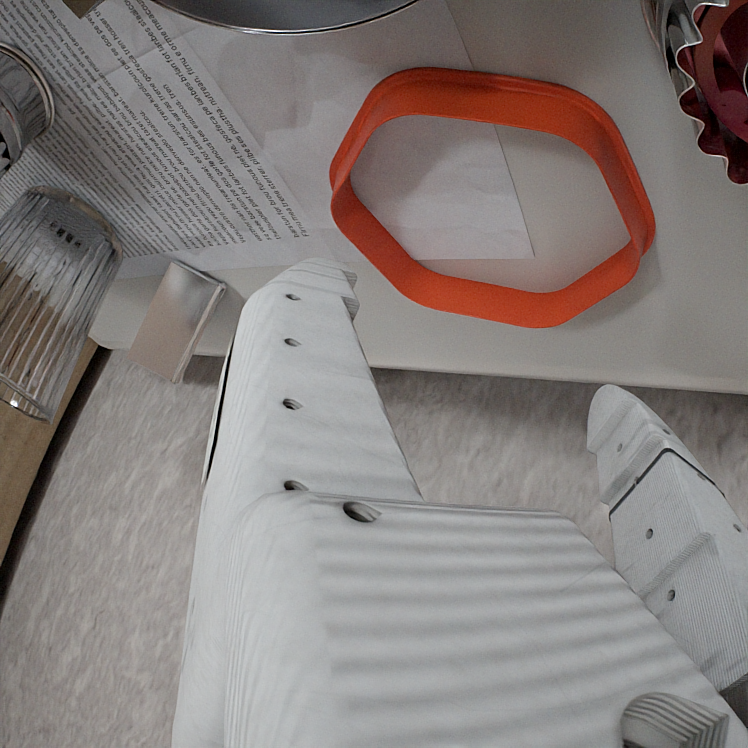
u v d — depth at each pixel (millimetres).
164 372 249
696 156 114
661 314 172
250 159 171
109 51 139
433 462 314
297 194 181
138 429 433
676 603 54
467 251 180
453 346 237
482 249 177
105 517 397
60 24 129
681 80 70
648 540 63
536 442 294
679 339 179
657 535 62
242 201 193
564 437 289
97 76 150
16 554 422
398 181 162
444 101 119
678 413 266
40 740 301
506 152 139
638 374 208
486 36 109
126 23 127
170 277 241
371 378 53
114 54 140
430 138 143
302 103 144
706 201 125
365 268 208
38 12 125
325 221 190
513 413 309
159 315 243
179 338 247
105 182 204
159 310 243
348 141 150
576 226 153
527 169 142
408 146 148
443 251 184
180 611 324
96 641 335
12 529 408
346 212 169
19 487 418
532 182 145
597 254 160
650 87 104
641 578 61
